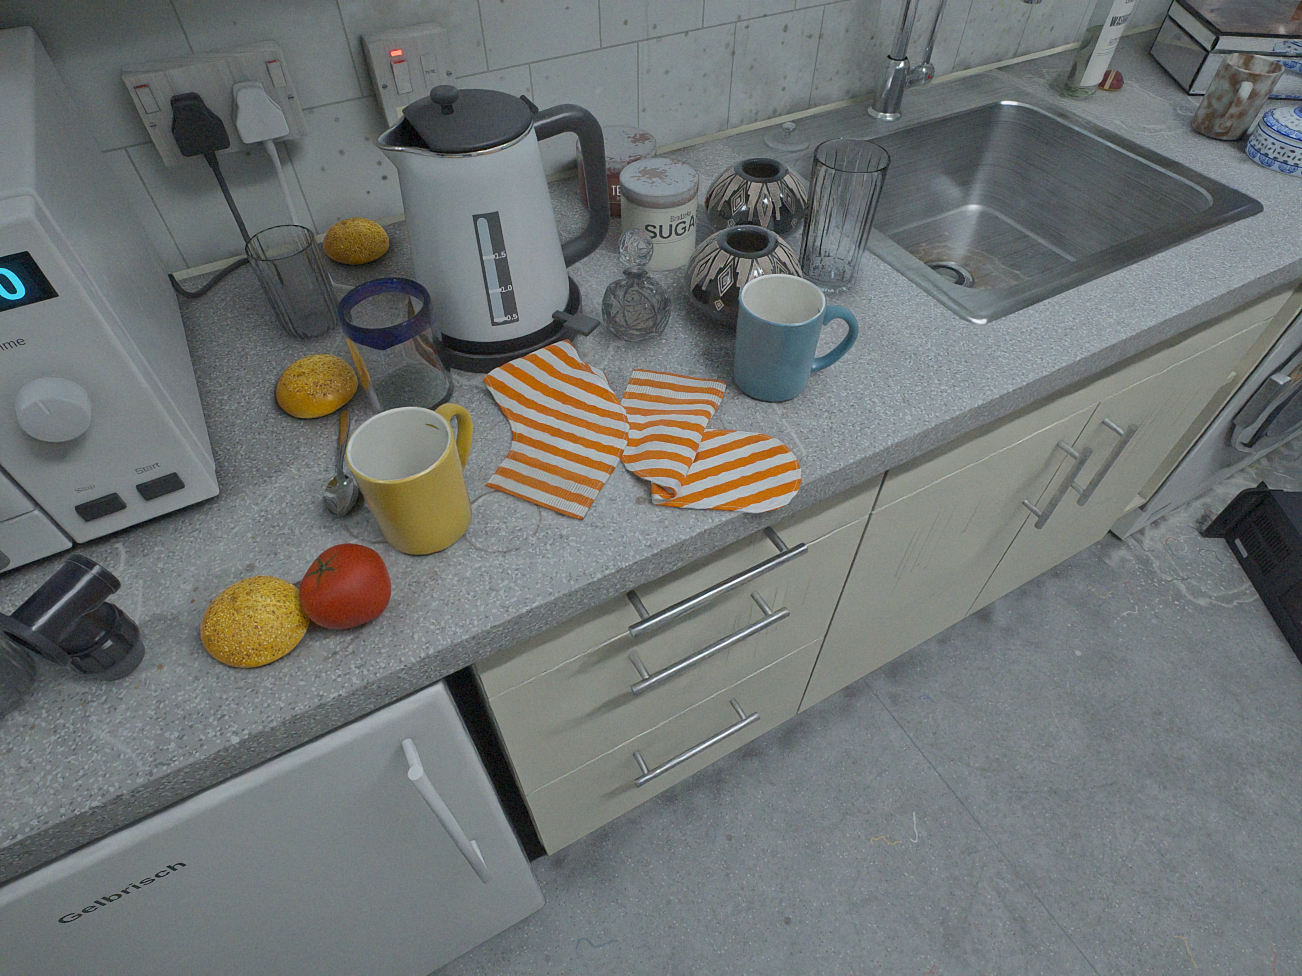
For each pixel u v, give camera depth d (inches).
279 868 26.07
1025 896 49.32
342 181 34.67
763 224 33.19
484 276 26.88
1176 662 60.48
